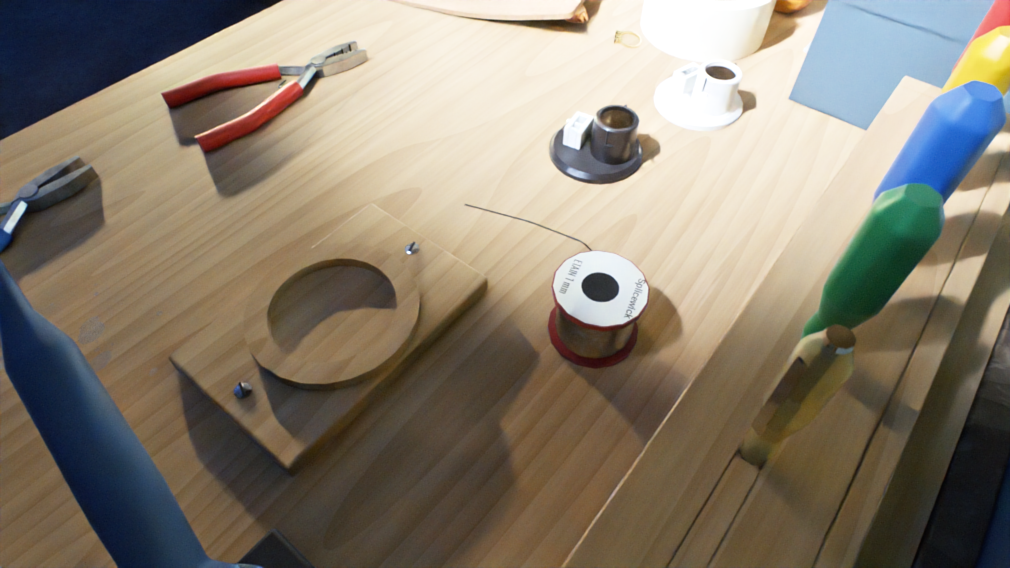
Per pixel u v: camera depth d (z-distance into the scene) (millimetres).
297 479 311
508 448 322
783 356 241
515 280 390
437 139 473
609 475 314
